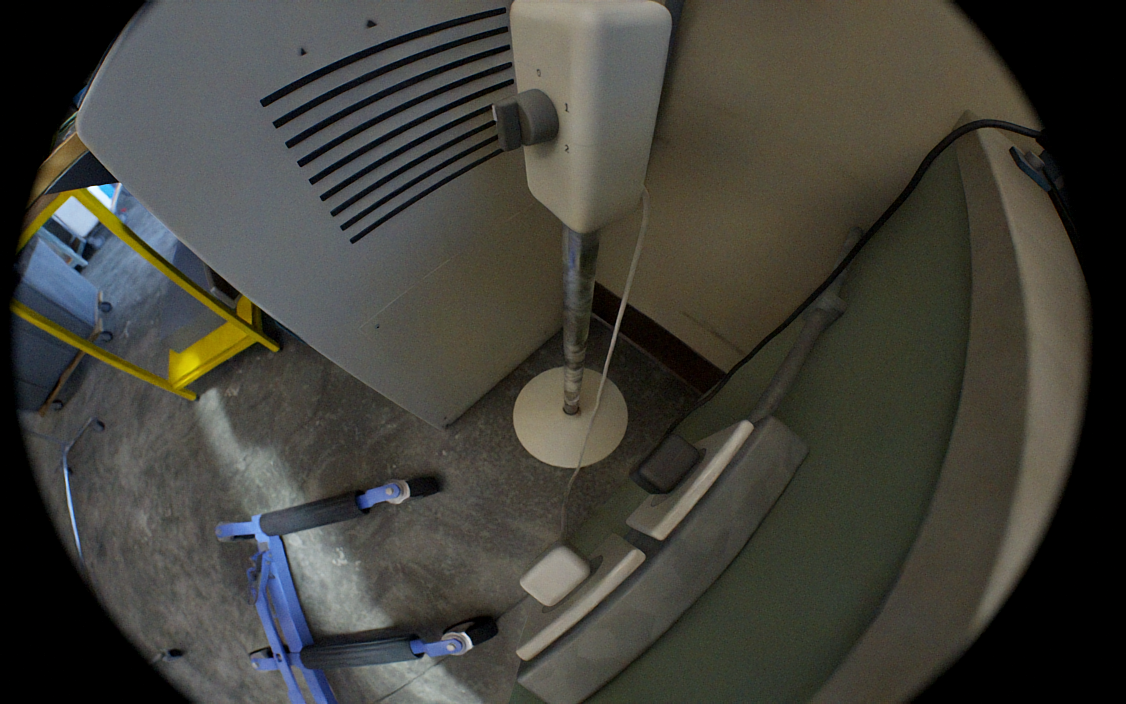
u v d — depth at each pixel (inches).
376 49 8.23
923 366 4.23
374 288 15.94
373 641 21.78
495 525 31.10
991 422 2.04
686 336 31.93
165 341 31.88
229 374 39.50
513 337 31.35
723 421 17.09
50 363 30.65
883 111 8.90
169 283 36.27
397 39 8.41
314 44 6.83
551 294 31.12
